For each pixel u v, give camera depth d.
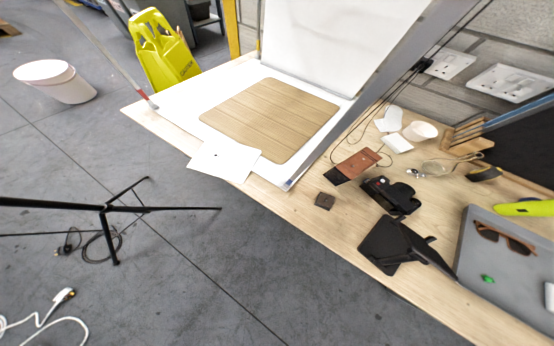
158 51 0.846
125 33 2.235
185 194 1.184
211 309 0.865
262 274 0.962
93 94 1.639
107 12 2.029
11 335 0.769
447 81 0.629
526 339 0.363
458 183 0.571
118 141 1.388
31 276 0.886
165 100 0.678
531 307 0.392
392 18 0.489
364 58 0.607
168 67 0.915
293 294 0.922
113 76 1.848
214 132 0.604
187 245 1.014
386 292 0.956
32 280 0.878
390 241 0.444
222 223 1.096
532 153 0.516
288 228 1.108
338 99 0.762
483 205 0.532
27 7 2.635
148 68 0.955
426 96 0.706
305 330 0.847
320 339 0.833
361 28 0.546
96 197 1.130
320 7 0.562
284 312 0.879
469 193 0.552
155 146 1.386
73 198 1.116
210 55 2.234
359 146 0.631
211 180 1.256
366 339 0.845
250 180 0.522
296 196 0.504
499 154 0.566
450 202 0.530
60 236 0.993
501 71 0.509
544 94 0.524
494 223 0.498
